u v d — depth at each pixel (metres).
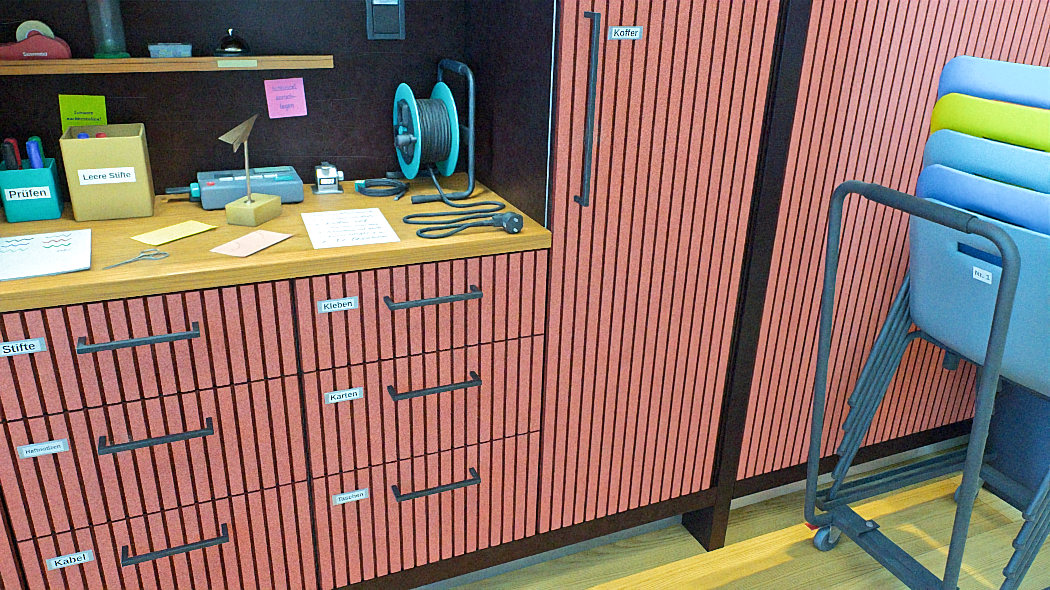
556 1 1.332
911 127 1.742
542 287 1.504
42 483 1.268
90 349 1.172
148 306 1.230
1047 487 1.480
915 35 1.644
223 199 1.519
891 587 1.900
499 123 1.622
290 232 1.418
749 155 1.586
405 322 1.415
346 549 1.554
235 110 1.610
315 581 1.543
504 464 1.629
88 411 1.256
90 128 1.498
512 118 1.557
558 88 1.375
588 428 1.681
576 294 1.545
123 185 1.440
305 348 1.356
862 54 1.607
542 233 1.456
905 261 1.889
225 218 1.481
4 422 1.211
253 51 1.583
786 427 1.938
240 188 1.525
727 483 1.927
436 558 1.645
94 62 1.404
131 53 1.500
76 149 1.391
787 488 2.217
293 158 1.691
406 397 1.420
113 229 1.405
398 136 1.560
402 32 1.677
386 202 1.609
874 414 1.922
